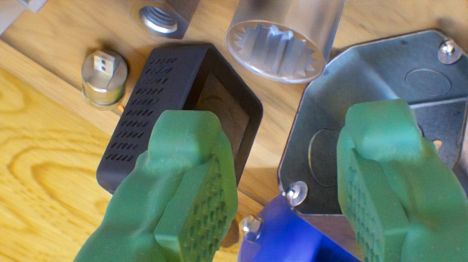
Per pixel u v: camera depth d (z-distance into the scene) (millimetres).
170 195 129
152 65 340
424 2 246
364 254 134
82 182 497
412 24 262
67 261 478
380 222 114
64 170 489
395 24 266
